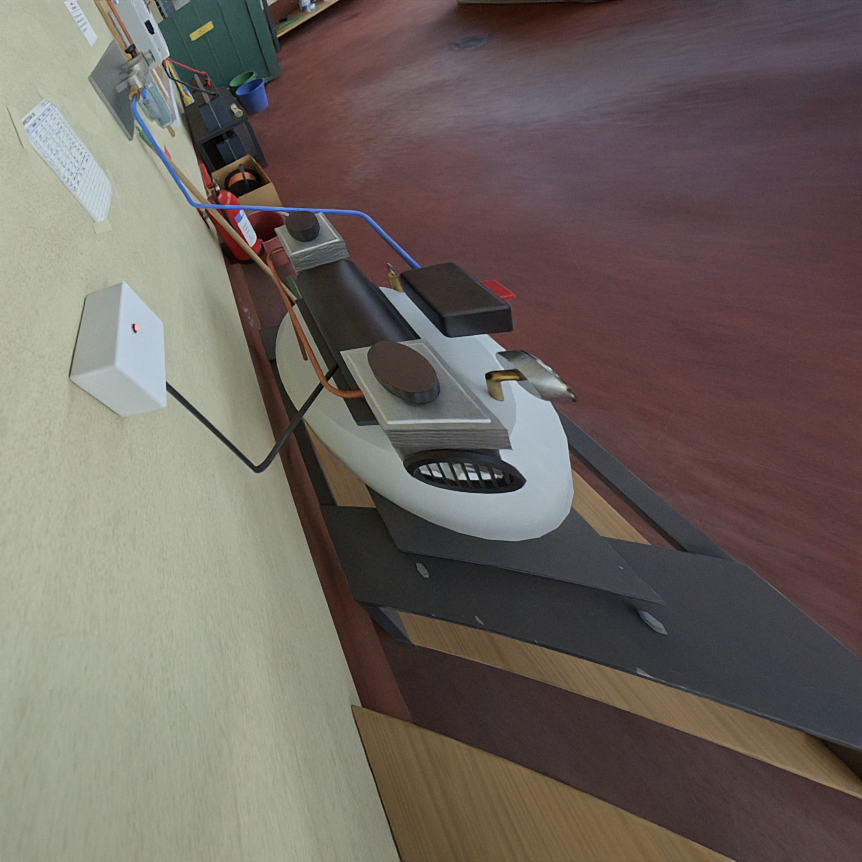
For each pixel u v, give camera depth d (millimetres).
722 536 830
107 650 250
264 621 449
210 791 293
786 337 963
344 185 1853
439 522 630
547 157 1450
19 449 239
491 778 519
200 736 300
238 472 565
